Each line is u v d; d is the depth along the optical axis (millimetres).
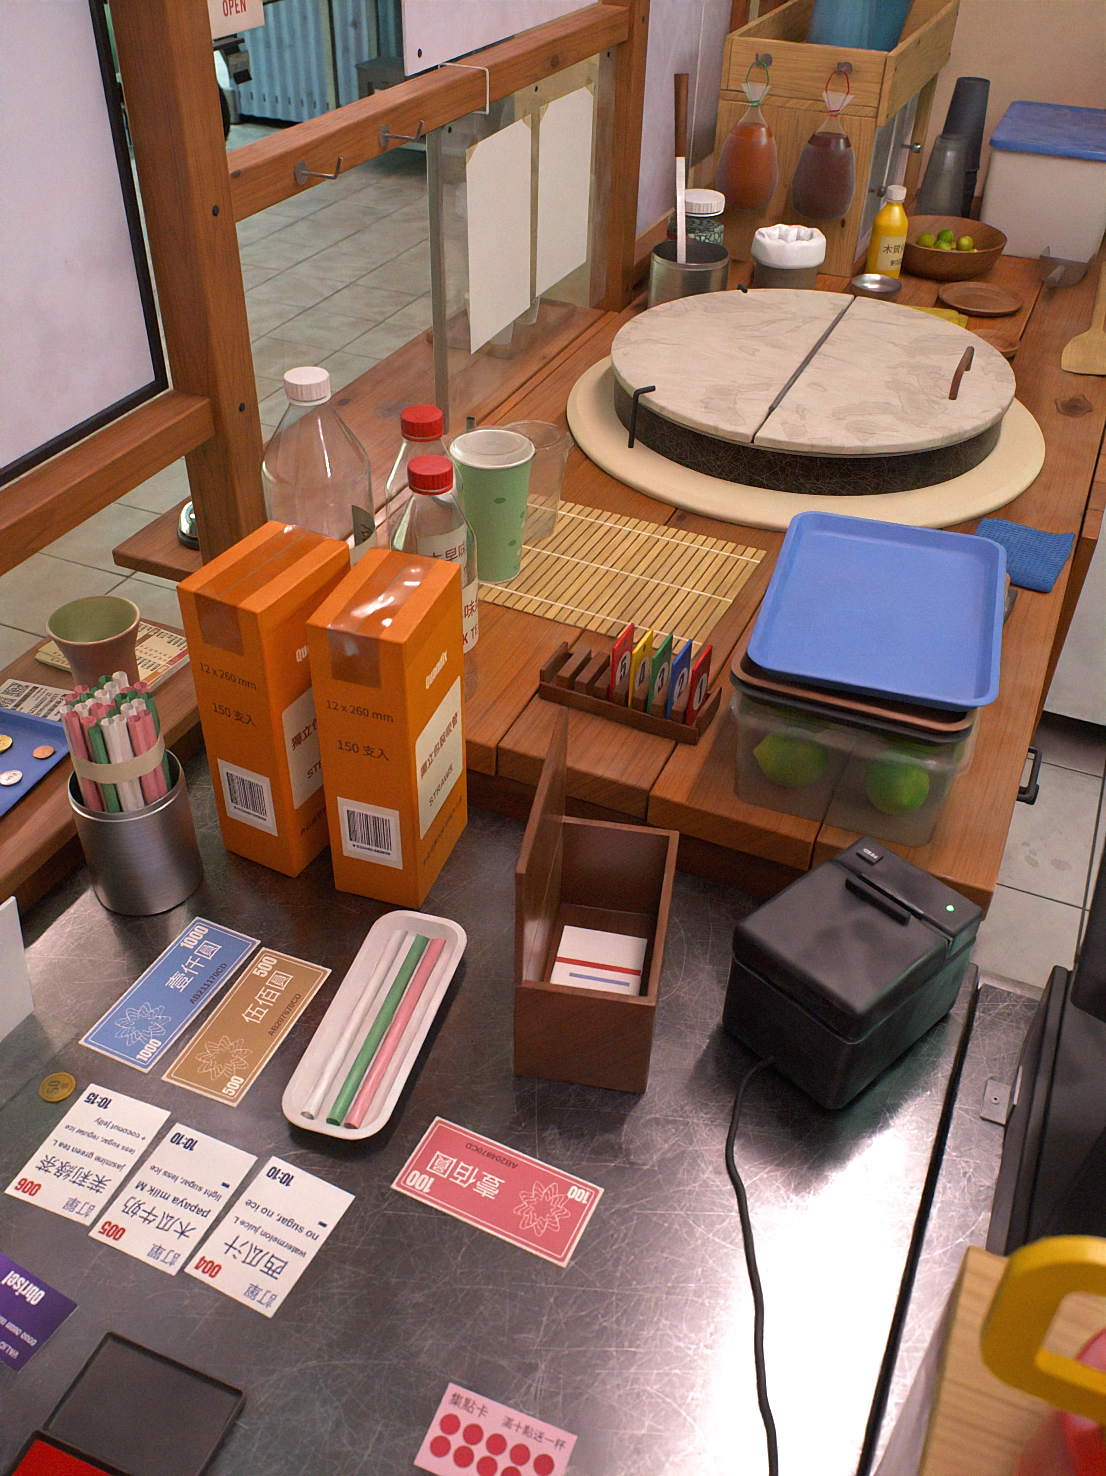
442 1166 982
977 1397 550
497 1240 936
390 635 1014
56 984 1115
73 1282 904
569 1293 906
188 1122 1009
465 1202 959
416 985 1103
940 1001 1069
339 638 1023
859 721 1105
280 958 1142
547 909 1089
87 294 1140
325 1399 845
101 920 1175
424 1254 927
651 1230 945
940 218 2479
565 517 1638
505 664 1386
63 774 1267
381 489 1695
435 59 1573
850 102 2214
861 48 2367
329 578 1114
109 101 1099
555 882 1127
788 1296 908
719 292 2029
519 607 1469
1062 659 2536
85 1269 912
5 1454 814
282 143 1287
